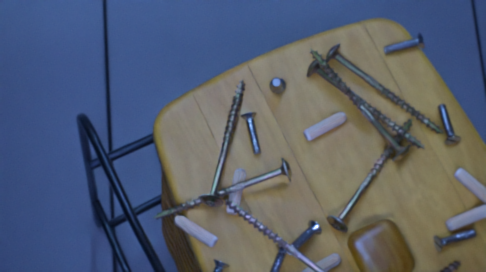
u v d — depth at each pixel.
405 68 1.152
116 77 1.529
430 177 1.116
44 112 1.509
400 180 1.114
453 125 1.134
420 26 1.571
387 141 1.112
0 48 1.536
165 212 1.092
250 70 1.145
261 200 1.102
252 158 1.115
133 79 1.529
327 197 1.105
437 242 1.086
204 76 1.535
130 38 1.548
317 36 1.161
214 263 1.080
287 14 1.569
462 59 1.557
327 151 1.120
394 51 1.152
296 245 1.069
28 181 1.478
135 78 1.530
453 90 1.542
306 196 1.105
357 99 1.118
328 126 1.119
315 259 1.085
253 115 1.118
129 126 1.508
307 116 1.131
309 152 1.119
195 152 1.115
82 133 1.152
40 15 1.554
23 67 1.529
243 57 1.546
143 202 1.475
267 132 1.124
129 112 1.514
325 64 1.123
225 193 1.089
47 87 1.521
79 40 1.544
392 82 1.147
